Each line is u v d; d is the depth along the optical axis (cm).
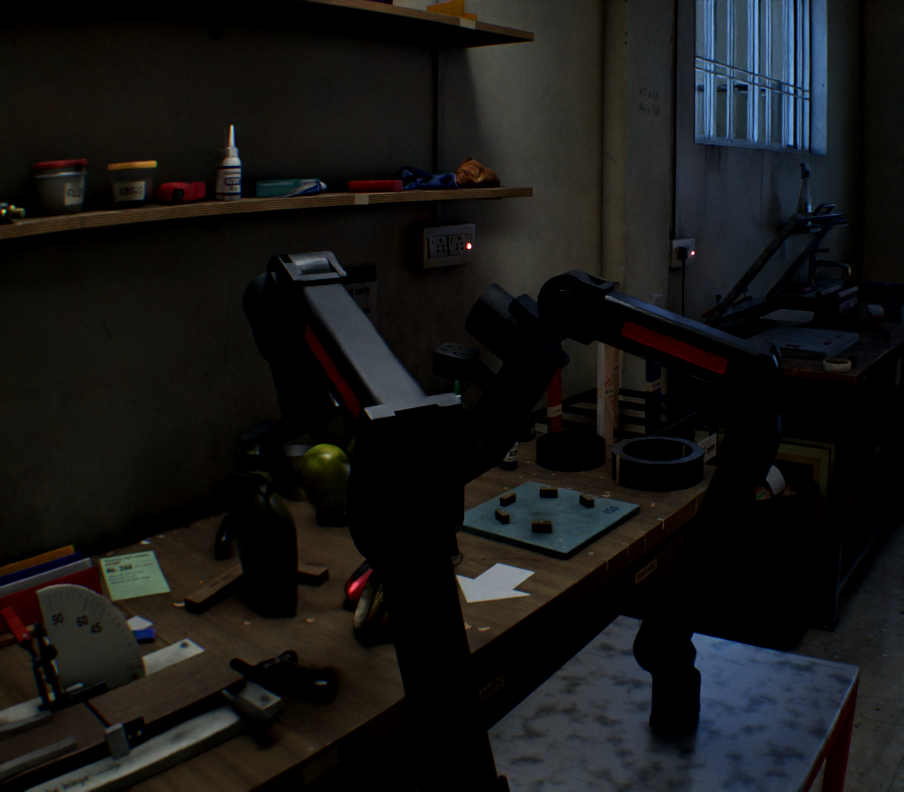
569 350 260.9
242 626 113.1
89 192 126.1
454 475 73.0
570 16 247.5
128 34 128.8
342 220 179.8
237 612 116.9
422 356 205.2
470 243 211.5
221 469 155.7
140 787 73.4
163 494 143.6
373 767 100.7
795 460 298.3
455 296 214.1
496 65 220.4
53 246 120.4
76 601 82.8
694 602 102.5
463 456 73.4
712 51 375.5
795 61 469.9
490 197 189.5
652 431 240.3
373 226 187.9
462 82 209.5
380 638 114.2
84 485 127.9
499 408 104.6
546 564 140.3
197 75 143.7
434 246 199.7
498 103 222.6
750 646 125.8
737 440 97.2
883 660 266.4
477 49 213.2
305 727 91.7
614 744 102.0
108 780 70.4
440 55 200.2
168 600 117.2
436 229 200.4
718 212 348.0
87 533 128.2
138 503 138.5
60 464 123.3
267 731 89.7
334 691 100.1
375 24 168.0
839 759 118.5
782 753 99.4
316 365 78.4
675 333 98.9
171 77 138.6
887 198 529.7
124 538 135.6
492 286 104.7
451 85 206.2
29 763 64.3
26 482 116.5
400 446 71.5
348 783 102.2
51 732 71.9
